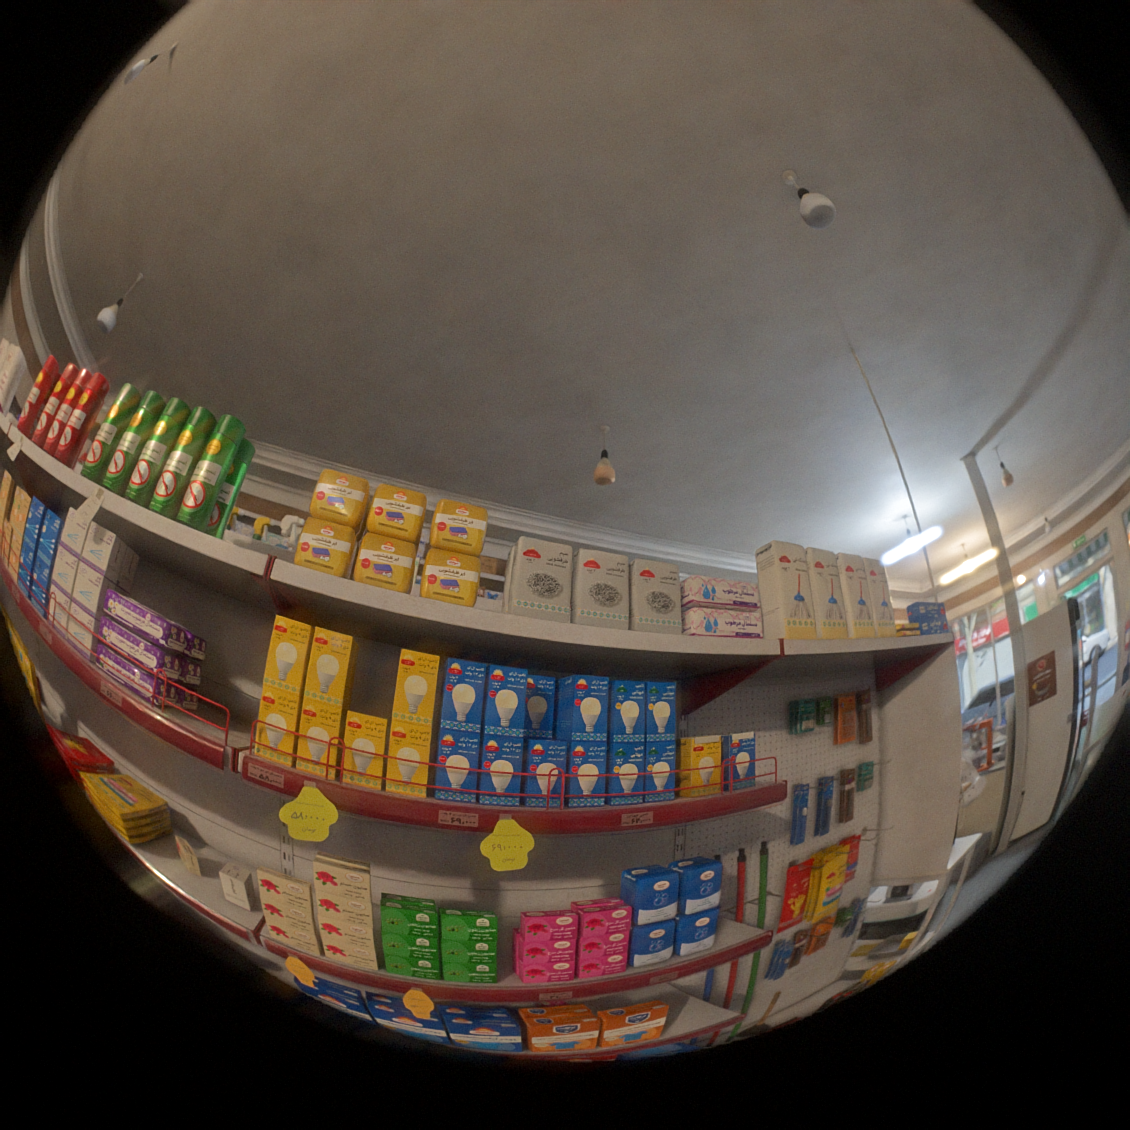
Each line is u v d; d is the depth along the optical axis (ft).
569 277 6.075
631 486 10.742
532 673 3.392
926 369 6.798
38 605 0.885
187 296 5.841
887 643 3.256
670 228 5.324
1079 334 4.841
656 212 5.145
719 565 13.896
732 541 13.267
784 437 8.865
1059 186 2.668
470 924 1.320
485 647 2.651
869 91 3.182
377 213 5.125
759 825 3.177
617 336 6.960
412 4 2.742
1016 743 4.721
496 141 4.389
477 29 3.150
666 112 4.006
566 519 12.322
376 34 2.996
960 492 10.511
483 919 1.364
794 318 6.342
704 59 3.381
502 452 9.787
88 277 4.601
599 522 12.422
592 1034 0.782
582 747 2.116
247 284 5.868
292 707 1.663
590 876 2.548
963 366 6.547
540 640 2.311
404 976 0.909
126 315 5.851
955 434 8.285
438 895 2.081
